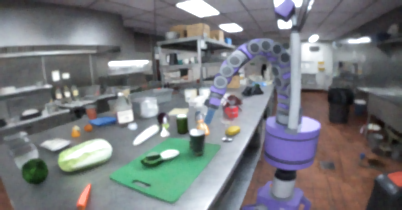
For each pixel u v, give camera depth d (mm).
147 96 1962
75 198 539
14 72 2404
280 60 886
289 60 895
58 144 951
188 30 2601
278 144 940
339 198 1340
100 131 1309
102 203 531
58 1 2046
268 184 1271
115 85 4785
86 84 3952
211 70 9579
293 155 896
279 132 924
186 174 710
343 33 4865
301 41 7239
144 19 3974
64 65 3379
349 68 4676
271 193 1144
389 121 1711
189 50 8417
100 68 4100
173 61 2824
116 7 2883
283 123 985
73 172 717
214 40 2818
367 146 2183
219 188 625
